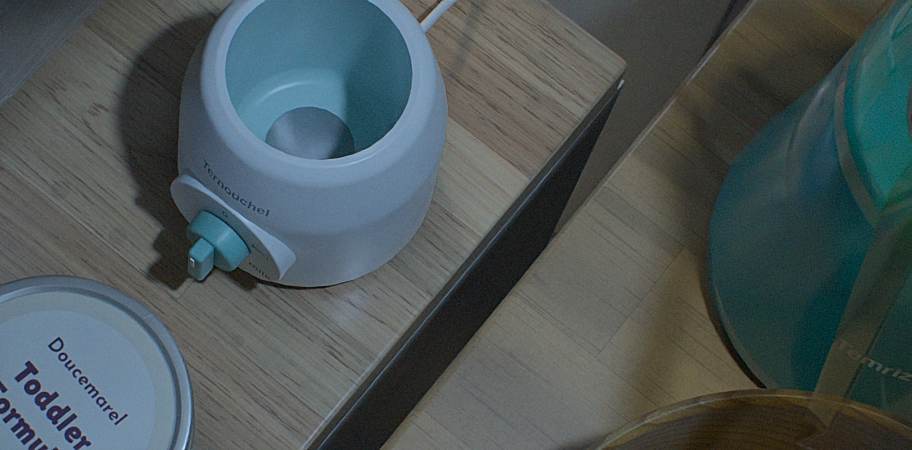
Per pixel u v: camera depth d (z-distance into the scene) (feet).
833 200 2.852
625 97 5.268
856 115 2.778
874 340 2.986
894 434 2.911
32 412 3.065
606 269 3.340
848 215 2.825
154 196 3.619
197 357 3.538
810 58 3.488
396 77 3.402
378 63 3.449
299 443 3.509
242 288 3.583
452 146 3.698
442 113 3.341
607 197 3.378
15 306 3.112
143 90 3.677
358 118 3.577
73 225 3.589
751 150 3.253
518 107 3.733
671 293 3.338
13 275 3.553
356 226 3.319
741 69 3.470
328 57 3.531
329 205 3.250
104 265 3.573
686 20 4.764
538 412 3.257
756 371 3.268
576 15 5.099
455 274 3.654
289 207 3.257
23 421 3.060
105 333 3.112
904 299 2.849
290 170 3.193
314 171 3.194
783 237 3.036
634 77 5.151
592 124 3.923
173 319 3.555
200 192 3.350
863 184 2.761
